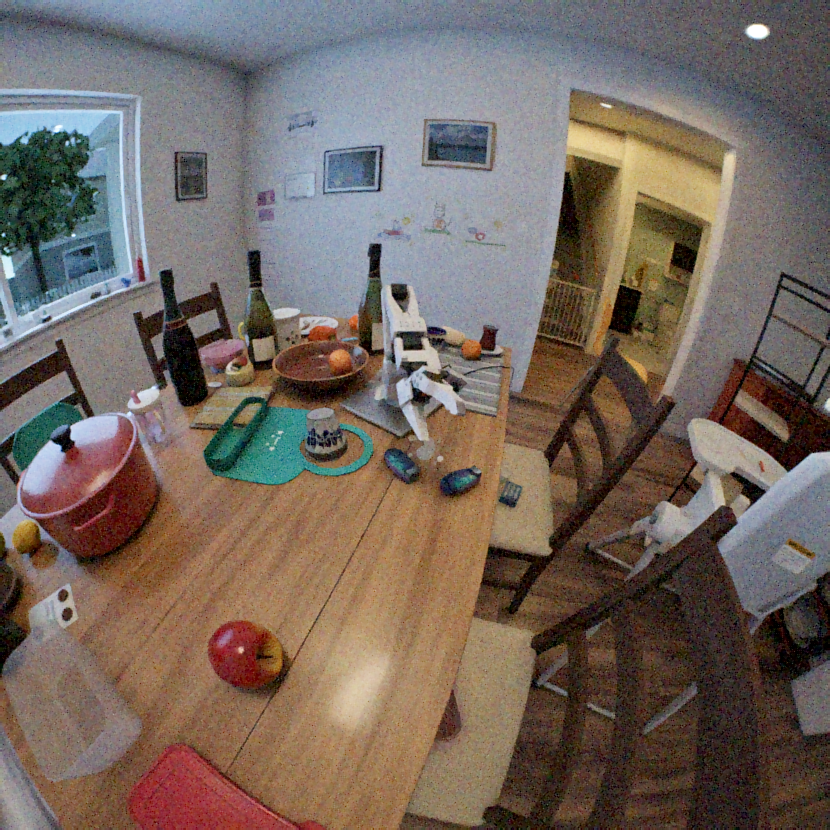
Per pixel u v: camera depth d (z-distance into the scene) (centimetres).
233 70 124.7
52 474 25.9
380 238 203.2
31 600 20.7
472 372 83.7
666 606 87.3
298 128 164.9
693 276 225.4
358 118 152.1
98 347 141.1
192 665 23.2
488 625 54.3
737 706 8.5
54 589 23.8
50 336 104.9
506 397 74.2
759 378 113.3
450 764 30.4
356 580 35.7
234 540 38.5
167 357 56.6
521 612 96.6
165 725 16.4
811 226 59.2
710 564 20.7
